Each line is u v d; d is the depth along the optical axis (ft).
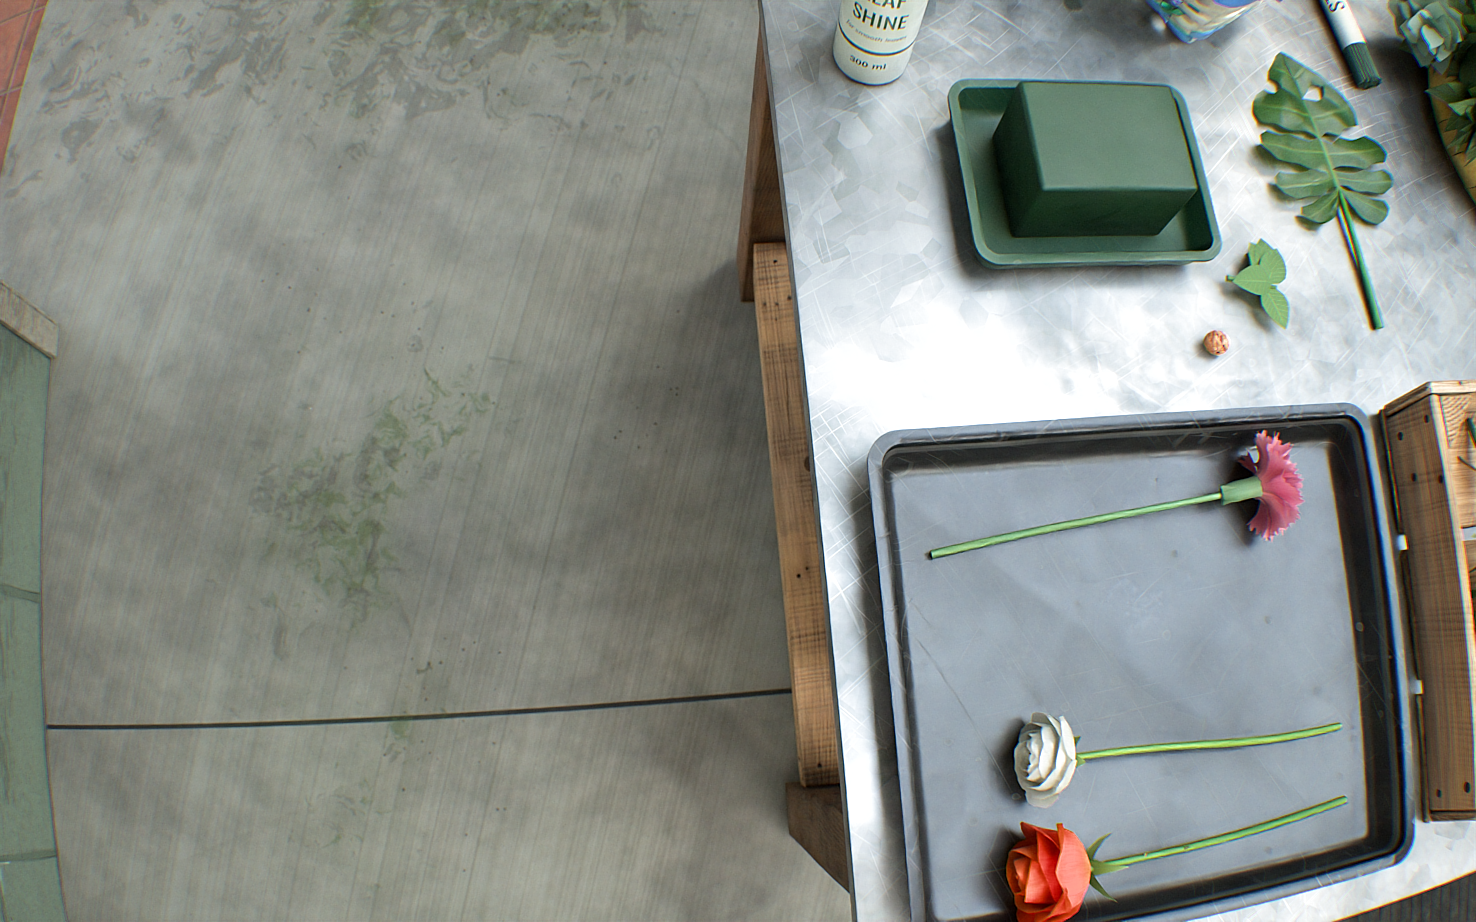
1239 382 2.392
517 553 5.234
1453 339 2.444
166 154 5.584
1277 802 2.201
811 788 4.400
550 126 5.662
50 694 5.001
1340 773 2.216
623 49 5.767
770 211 4.533
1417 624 2.253
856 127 2.474
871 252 2.415
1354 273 2.462
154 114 5.634
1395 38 2.628
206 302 5.422
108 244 5.473
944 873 2.157
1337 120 2.518
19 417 4.957
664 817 5.027
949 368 2.370
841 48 2.420
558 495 5.293
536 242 5.533
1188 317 2.417
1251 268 2.388
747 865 4.997
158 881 4.854
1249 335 2.415
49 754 4.941
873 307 2.390
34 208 5.508
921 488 2.305
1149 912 2.052
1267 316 2.427
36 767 4.795
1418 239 2.495
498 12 5.796
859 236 2.421
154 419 5.295
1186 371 2.391
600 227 5.559
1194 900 2.073
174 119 5.629
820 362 2.363
